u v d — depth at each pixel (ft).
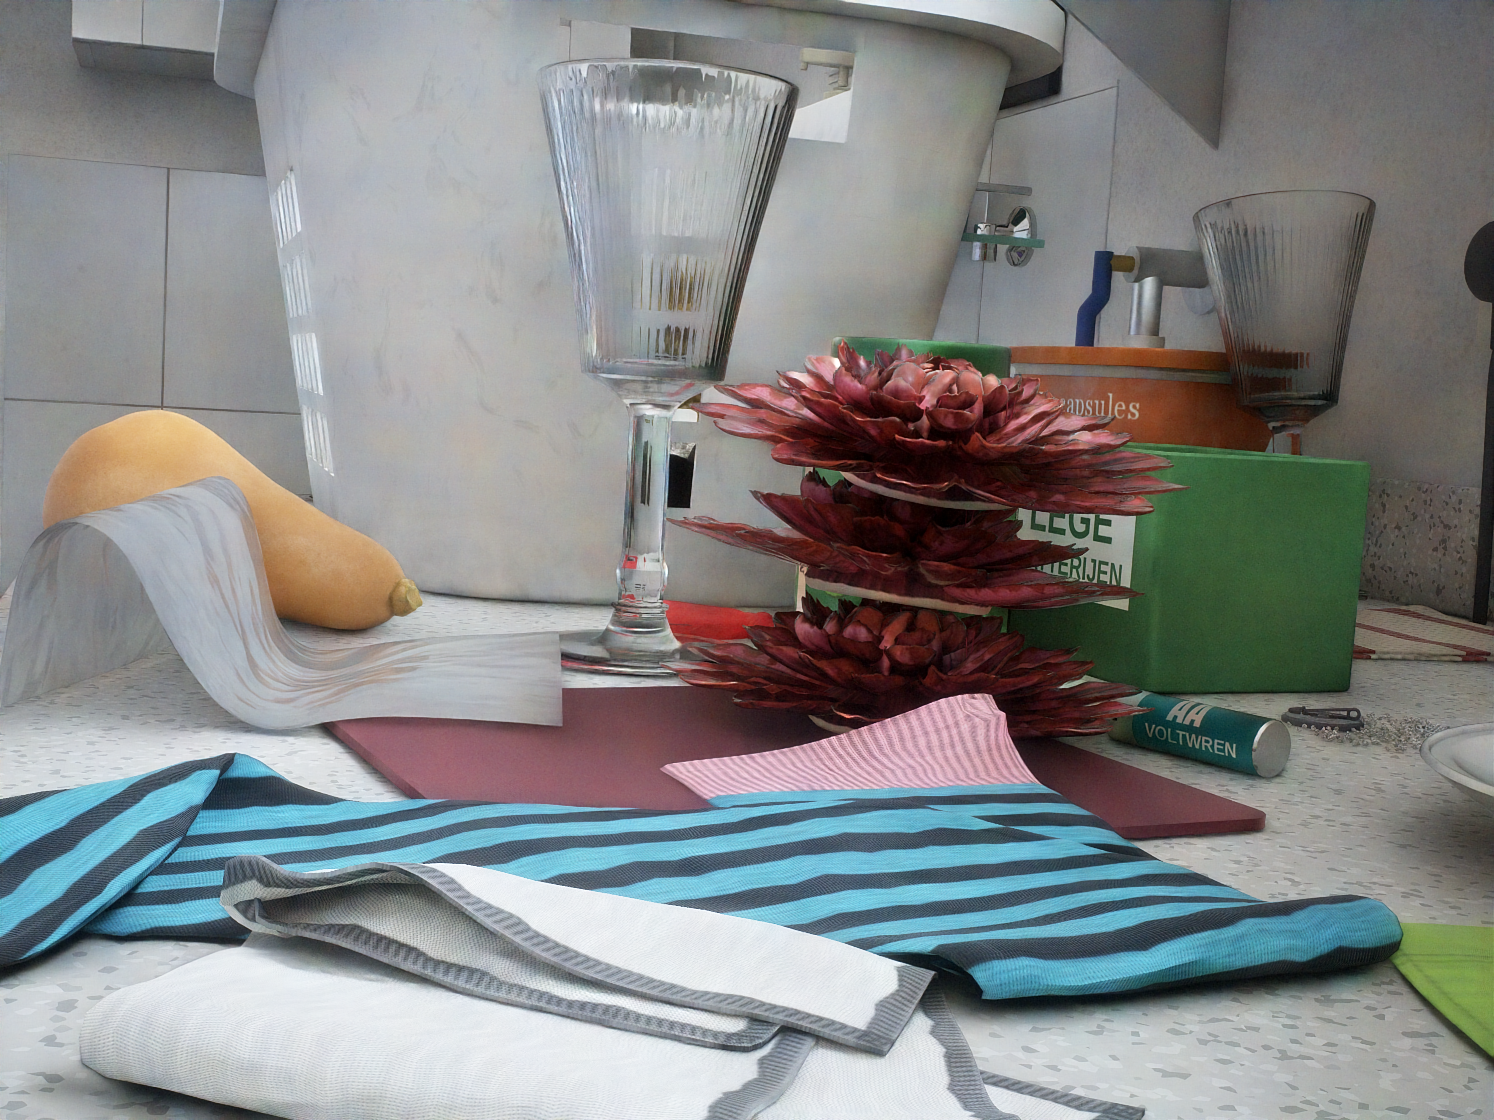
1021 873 1.081
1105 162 4.016
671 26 2.145
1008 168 4.487
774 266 2.260
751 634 1.553
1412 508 2.915
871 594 1.509
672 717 1.534
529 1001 0.804
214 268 7.199
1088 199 4.087
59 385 7.086
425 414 2.259
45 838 0.964
